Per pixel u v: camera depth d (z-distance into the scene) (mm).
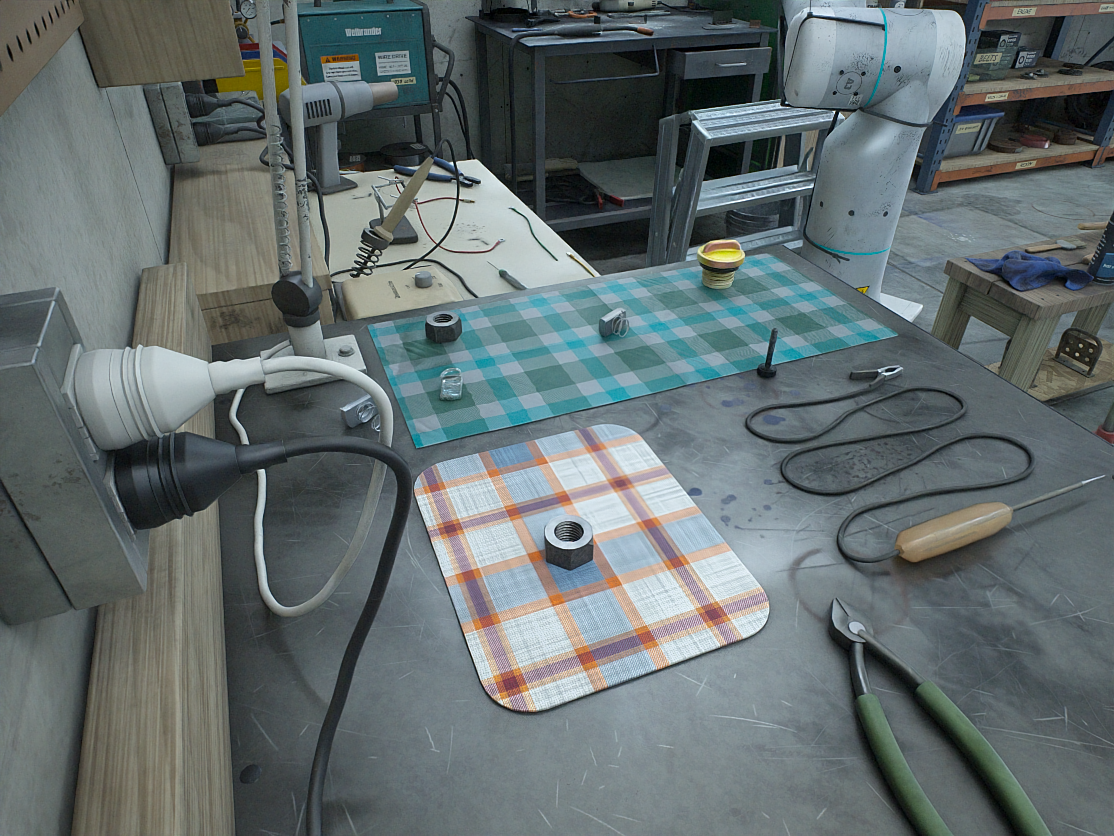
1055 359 2140
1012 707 401
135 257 663
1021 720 395
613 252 3137
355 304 900
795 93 947
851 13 903
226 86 1571
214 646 398
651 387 658
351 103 1442
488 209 1420
